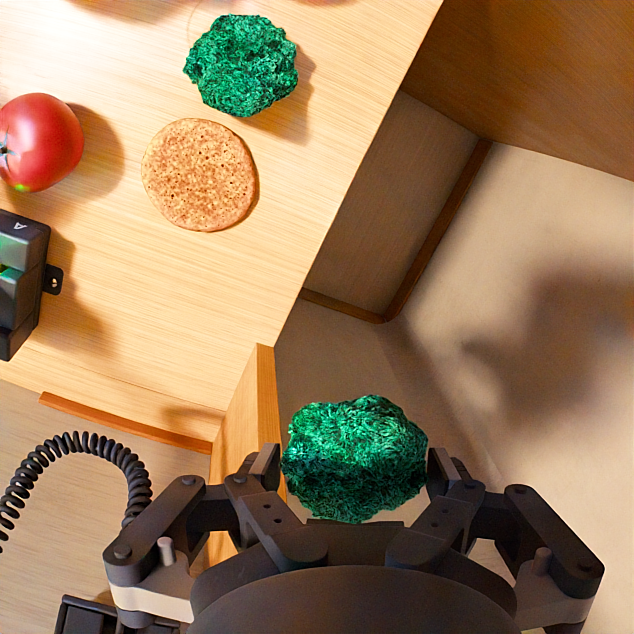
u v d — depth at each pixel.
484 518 0.131
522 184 0.850
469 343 0.871
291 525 0.107
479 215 0.978
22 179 0.198
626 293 0.537
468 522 0.118
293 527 0.106
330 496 0.164
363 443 0.145
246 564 0.095
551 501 0.541
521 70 0.427
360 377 0.904
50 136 0.191
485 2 0.306
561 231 0.705
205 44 0.202
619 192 0.589
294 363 0.836
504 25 0.333
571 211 0.691
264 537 0.102
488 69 0.491
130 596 0.087
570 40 0.285
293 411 0.699
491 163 0.987
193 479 0.138
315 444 0.171
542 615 0.080
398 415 0.162
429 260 1.143
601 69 0.299
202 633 0.054
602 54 0.272
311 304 1.138
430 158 1.072
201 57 0.208
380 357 1.037
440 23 0.415
